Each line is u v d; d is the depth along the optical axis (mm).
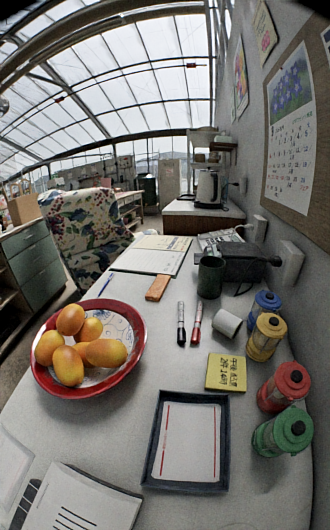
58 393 199
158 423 221
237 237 716
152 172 4603
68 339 334
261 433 170
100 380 244
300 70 110
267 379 268
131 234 1132
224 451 174
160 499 119
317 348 231
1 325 1120
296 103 187
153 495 124
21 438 161
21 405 214
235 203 1124
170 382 285
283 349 318
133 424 221
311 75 95
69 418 216
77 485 92
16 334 1103
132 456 176
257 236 560
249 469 144
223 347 342
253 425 203
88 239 973
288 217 352
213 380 272
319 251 253
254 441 171
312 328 259
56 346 252
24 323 1204
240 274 511
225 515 87
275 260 347
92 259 1025
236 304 451
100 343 249
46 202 732
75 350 251
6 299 1041
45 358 233
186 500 116
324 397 173
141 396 263
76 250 961
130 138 3819
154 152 4235
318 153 188
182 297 486
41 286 1381
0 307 962
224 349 338
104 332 363
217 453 171
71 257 964
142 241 833
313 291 270
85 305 380
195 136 1310
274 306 313
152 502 114
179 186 4377
